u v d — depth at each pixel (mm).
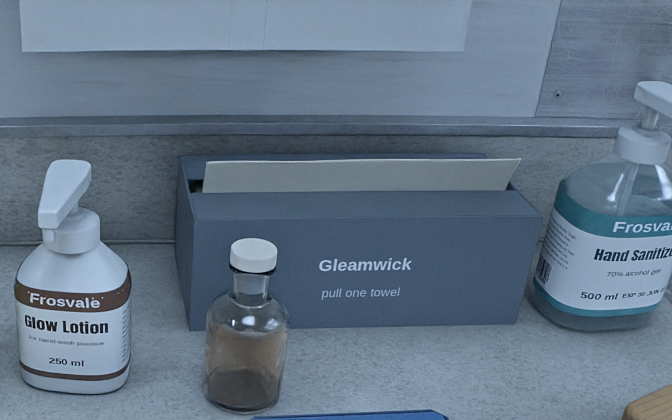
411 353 622
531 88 702
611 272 608
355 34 567
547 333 640
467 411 569
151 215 743
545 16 670
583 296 622
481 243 613
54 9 558
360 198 625
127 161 717
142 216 744
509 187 647
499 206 615
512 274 627
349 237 608
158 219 745
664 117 714
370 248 613
